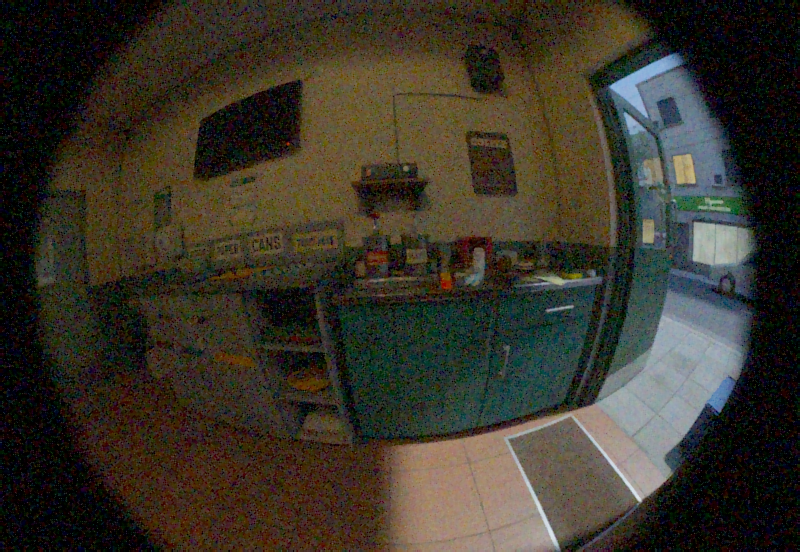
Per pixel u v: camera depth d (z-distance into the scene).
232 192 1.069
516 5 0.492
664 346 0.950
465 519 0.462
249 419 0.835
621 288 0.722
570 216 1.005
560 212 1.094
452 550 0.324
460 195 1.096
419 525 0.466
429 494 0.622
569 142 0.842
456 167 1.063
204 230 1.115
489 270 1.022
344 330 0.779
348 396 0.958
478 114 0.987
